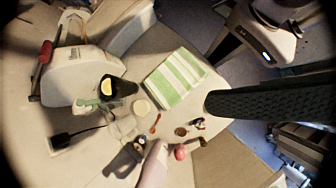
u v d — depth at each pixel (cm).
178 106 28.0
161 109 29.4
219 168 35.2
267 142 64.0
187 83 26.4
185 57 26.7
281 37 7.4
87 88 21.0
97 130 24.3
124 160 23.9
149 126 30.3
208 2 97.2
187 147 26.5
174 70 27.6
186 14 106.9
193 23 104.0
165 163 18.7
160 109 29.5
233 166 29.1
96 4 44.3
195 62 25.3
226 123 23.6
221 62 58.3
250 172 18.1
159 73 28.7
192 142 26.2
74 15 24.9
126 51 34.3
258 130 73.1
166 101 27.0
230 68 90.9
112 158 20.8
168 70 28.1
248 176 17.2
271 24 8.1
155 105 30.0
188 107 27.2
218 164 38.7
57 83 10.2
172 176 32.4
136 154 29.8
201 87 26.4
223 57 51.1
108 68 23.4
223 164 35.8
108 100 17.8
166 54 29.6
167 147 25.7
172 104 25.9
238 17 12.0
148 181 11.0
